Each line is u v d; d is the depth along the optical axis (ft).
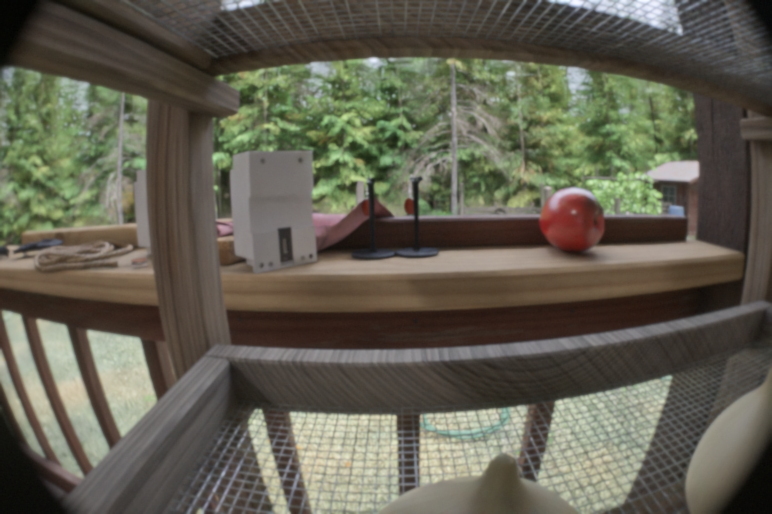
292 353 0.777
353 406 0.750
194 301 0.782
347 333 1.547
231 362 0.739
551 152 56.103
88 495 0.267
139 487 0.346
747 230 1.163
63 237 1.786
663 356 0.735
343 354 0.778
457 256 1.428
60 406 1.902
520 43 0.640
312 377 0.740
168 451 0.445
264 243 1.238
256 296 1.204
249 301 1.207
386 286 1.195
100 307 1.554
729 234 1.291
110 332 1.574
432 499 0.269
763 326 0.721
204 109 0.716
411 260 1.382
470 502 0.240
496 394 0.744
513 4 0.628
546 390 0.744
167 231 0.759
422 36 0.642
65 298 1.554
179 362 0.807
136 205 1.504
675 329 0.740
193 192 0.762
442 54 0.686
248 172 1.175
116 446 0.385
